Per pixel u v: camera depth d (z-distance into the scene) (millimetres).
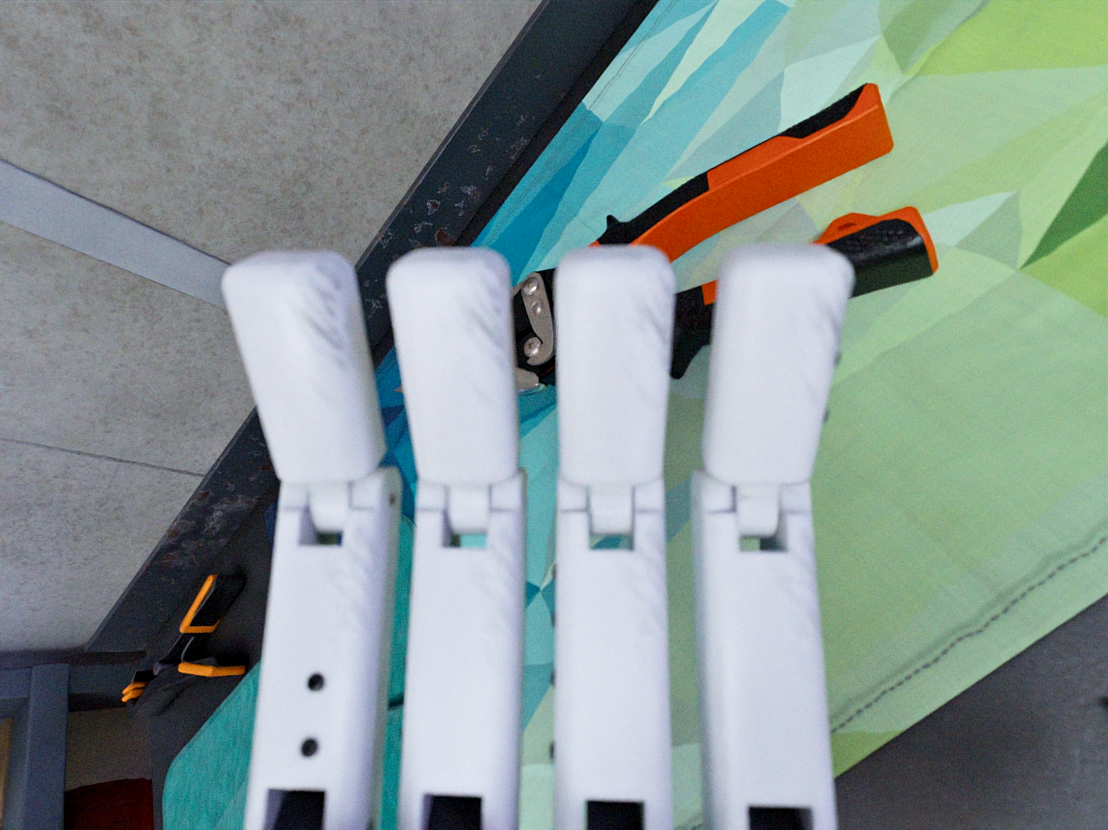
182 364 464
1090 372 154
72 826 580
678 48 278
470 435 75
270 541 389
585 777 72
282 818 76
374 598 81
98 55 324
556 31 297
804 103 228
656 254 68
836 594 177
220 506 402
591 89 309
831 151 199
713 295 201
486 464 77
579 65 314
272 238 432
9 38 304
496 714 75
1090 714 138
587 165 295
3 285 374
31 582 535
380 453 84
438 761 74
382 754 83
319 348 71
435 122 431
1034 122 178
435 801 77
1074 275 162
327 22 362
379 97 403
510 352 75
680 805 188
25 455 454
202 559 427
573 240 287
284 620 78
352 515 81
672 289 67
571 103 318
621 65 300
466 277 66
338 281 70
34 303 389
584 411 72
